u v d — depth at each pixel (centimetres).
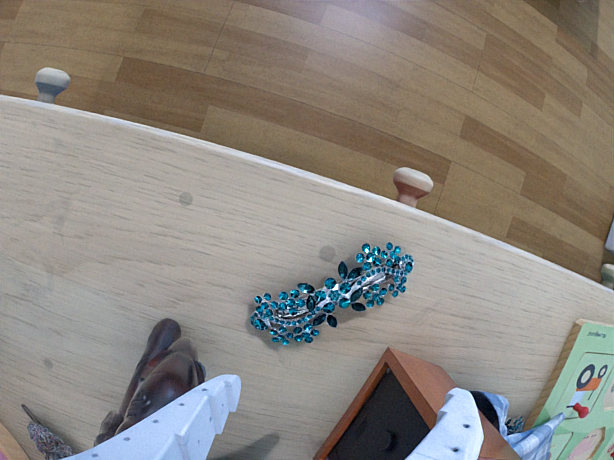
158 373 13.6
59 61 65.1
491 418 21.0
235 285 19.6
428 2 78.3
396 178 28.9
